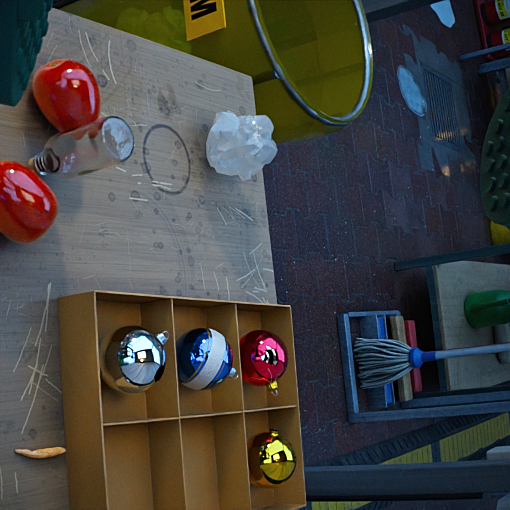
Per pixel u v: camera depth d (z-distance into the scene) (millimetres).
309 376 2668
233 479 828
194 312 853
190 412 823
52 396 687
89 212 758
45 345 690
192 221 881
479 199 4337
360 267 3077
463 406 2595
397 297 3302
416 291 3463
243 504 819
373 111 3397
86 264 745
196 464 818
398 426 3138
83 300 691
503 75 4670
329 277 2872
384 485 1469
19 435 652
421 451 3171
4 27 111
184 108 900
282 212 2688
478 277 3612
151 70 863
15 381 658
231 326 847
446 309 3243
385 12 1526
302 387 2624
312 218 2844
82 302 691
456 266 3406
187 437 813
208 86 943
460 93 4380
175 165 872
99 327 740
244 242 953
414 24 3985
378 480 1476
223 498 833
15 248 680
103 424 672
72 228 737
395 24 3775
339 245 2968
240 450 827
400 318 3044
